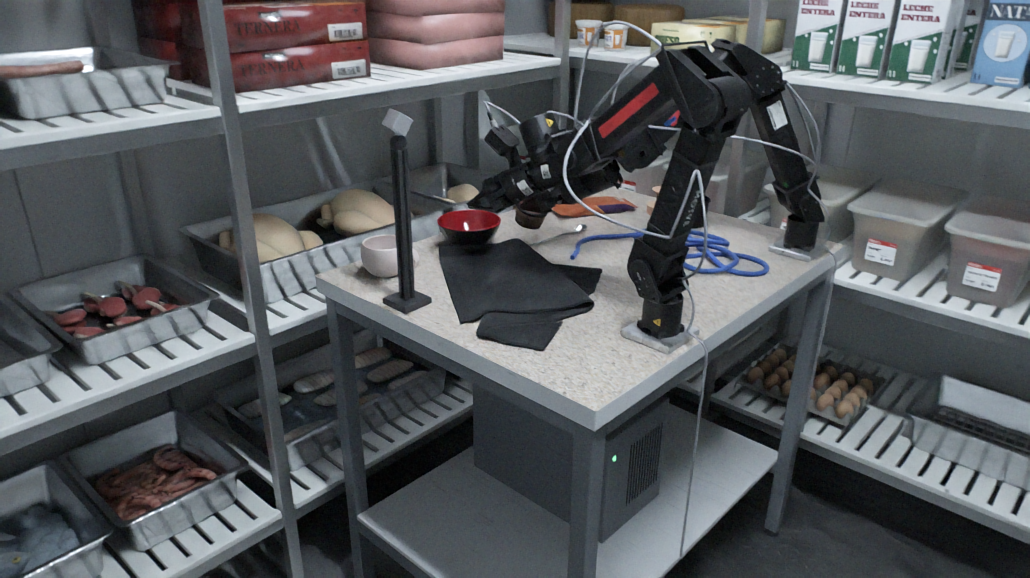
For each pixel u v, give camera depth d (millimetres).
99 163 1593
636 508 1595
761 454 1800
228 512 1576
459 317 1222
